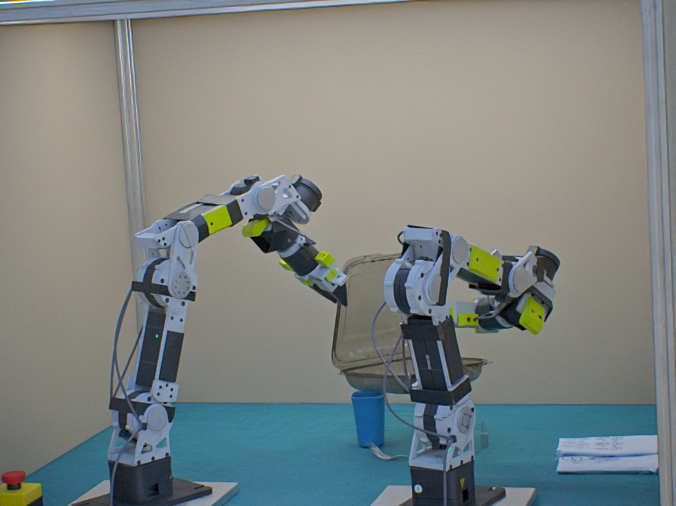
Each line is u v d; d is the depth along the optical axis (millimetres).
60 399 3271
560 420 3298
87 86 3420
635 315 3361
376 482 2940
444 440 2656
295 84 3488
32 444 3154
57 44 3292
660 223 2405
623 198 3333
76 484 3052
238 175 3553
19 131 3130
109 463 2829
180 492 2855
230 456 3182
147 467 2798
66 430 3293
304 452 3177
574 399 3422
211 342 3627
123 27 3543
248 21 3496
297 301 3558
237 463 3128
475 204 3419
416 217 3458
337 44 3450
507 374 3453
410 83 3419
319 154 3496
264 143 3526
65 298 3302
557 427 3244
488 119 3385
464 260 2645
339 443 3228
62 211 3297
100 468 3154
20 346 3116
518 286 2770
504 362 3451
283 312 3570
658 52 2364
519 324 2862
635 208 3329
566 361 3415
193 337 3637
